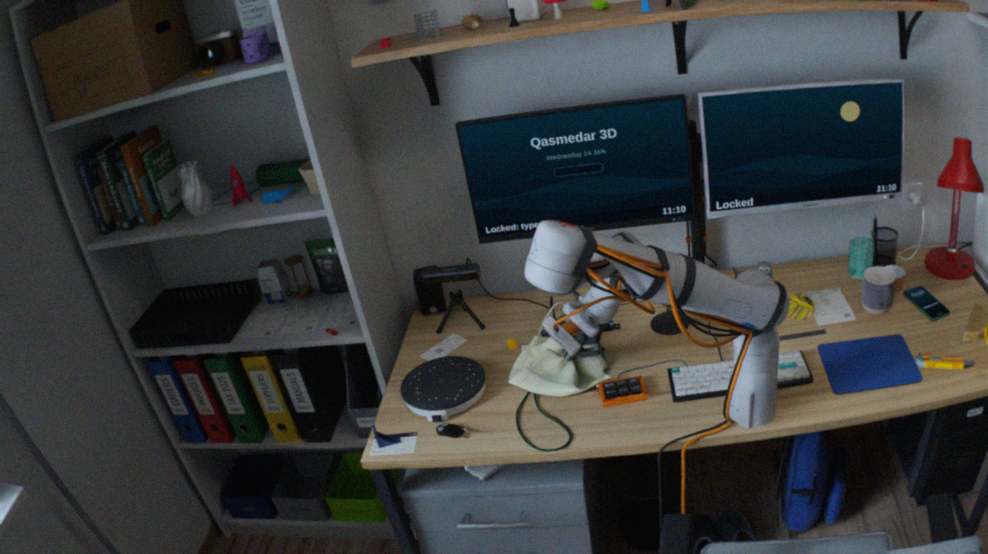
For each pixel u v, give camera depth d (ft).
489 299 6.804
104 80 5.323
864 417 4.435
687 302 4.020
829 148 5.397
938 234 6.105
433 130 6.275
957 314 5.066
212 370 6.582
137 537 6.355
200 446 7.099
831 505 6.121
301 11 5.272
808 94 5.219
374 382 7.400
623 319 6.098
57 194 5.934
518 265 6.805
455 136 6.279
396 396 5.718
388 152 6.418
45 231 5.731
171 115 6.388
